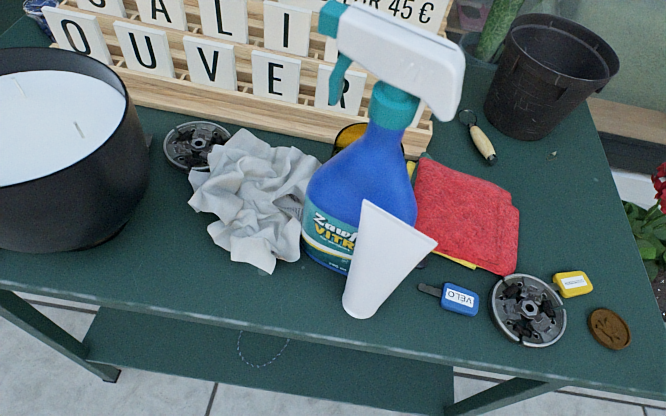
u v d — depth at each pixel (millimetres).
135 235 421
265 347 902
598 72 558
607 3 1099
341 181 327
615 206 557
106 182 312
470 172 551
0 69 348
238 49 526
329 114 518
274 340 914
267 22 501
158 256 411
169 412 983
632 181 1150
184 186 465
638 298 474
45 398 959
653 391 411
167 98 525
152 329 887
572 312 450
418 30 235
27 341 1022
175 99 526
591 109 1233
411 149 541
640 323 455
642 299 474
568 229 519
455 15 2044
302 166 454
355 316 404
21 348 1011
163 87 516
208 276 408
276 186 464
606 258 501
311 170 455
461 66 236
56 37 485
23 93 338
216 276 409
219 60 483
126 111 319
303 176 453
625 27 1125
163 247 418
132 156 332
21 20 584
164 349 867
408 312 419
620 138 1102
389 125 267
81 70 365
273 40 520
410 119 268
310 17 489
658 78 1220
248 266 421
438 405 889
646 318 460
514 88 547
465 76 679
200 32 535
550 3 1251
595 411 1147
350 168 312
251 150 497
